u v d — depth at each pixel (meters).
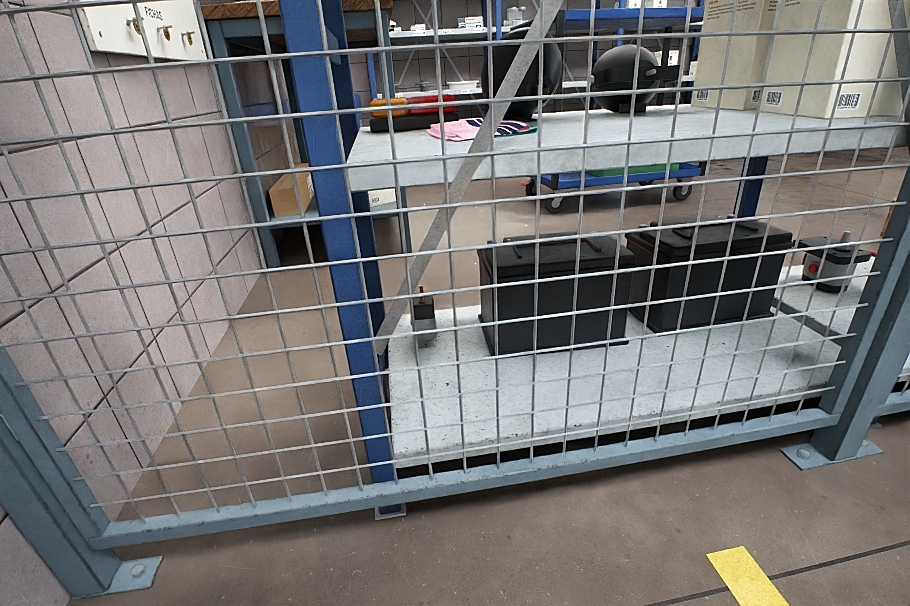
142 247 0.925
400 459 0.622
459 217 2.230
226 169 1.470
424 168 0.492
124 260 0.858
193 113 1.255
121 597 0.619
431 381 0.823
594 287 0.832
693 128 0.580
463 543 0.671
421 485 0.643
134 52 0.937
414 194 2.735
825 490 0.708
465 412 0.741
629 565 0.624
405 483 0.648
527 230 1.986
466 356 0.889
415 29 3.014
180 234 0.444
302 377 1.082
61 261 0.691
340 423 0.927
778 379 0.766
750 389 0.747
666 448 0.683
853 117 0.618
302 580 0.632
